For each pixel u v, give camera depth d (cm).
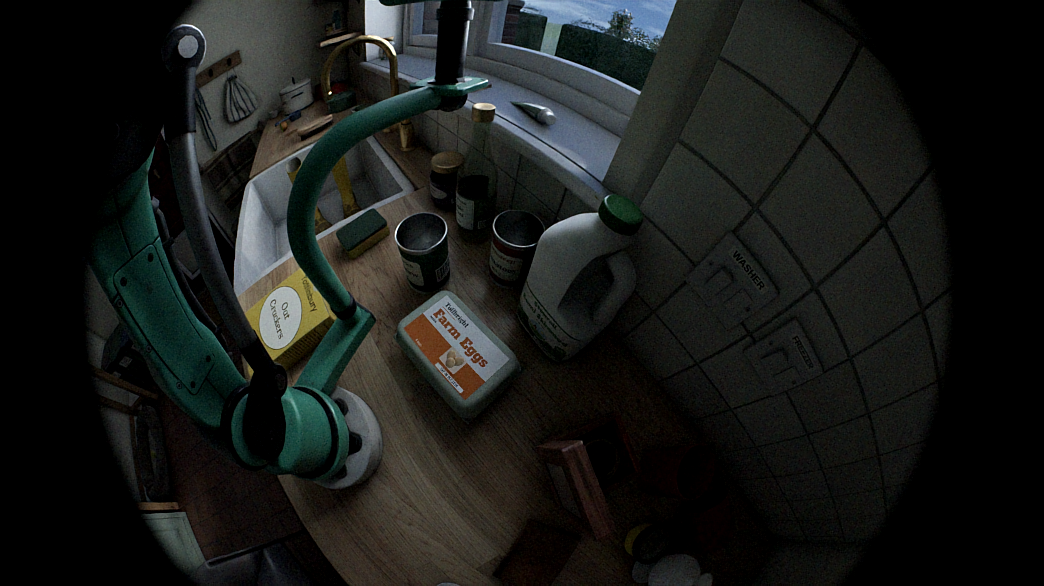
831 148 7.0
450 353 30.0
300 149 61.9
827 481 10.9
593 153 35.3
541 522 26.1
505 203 49.3
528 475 29.7
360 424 25.3
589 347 41.0
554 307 30.3
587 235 23.6
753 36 6.9
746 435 25.6
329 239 43.4
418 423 31.0
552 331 33.3
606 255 28.6
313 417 17.4
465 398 27.7
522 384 36.4
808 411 15.5
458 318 32.5
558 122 40.0
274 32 40.3
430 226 38.1
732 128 14.3
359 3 47.7
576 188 31.2
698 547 19.7
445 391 28.0
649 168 24.2
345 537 19.0
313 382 22.8
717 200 19.5
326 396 22.3
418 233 38.7
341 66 92.3
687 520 23.9
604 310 28.6
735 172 16.4
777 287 17.2
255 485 59.3
